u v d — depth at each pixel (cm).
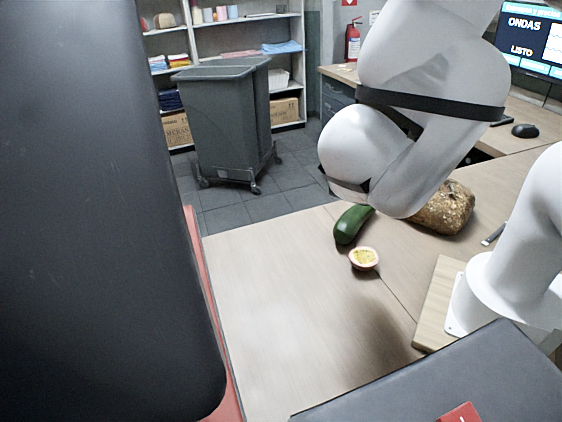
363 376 38.9
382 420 14.2
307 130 317.7
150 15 237.8
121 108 14.9
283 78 282.7
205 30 260.2
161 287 13.6
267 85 215.9
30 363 11.2
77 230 12.7
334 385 38.3
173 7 240.3
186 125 277.2
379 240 59.2
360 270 53.6
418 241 58.2
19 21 13.6
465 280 39.7
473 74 19.2
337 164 28.0
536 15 99.3
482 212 63.8
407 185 25.2
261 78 203.8
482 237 57.7
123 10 16.6
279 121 307.8
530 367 15.3
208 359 13.9
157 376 12.7
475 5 18.0
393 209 27.5
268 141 239.0
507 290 34.7
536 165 28.8
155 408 12.5
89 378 11.8
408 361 40.0
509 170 76.9
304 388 38.3
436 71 20.2
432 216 57.4
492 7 18.4
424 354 40.5
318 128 320.3
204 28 258.9
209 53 273.2
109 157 14.1
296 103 302.0
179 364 13.1
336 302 48.7
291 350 42.7
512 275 33.4
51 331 11.5
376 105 165.8
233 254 58.8
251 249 59.6
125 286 13.0
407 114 24.4
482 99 19.8
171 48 259.4
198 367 13.4
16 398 11.0
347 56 308.6
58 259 12.1
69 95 14.0
